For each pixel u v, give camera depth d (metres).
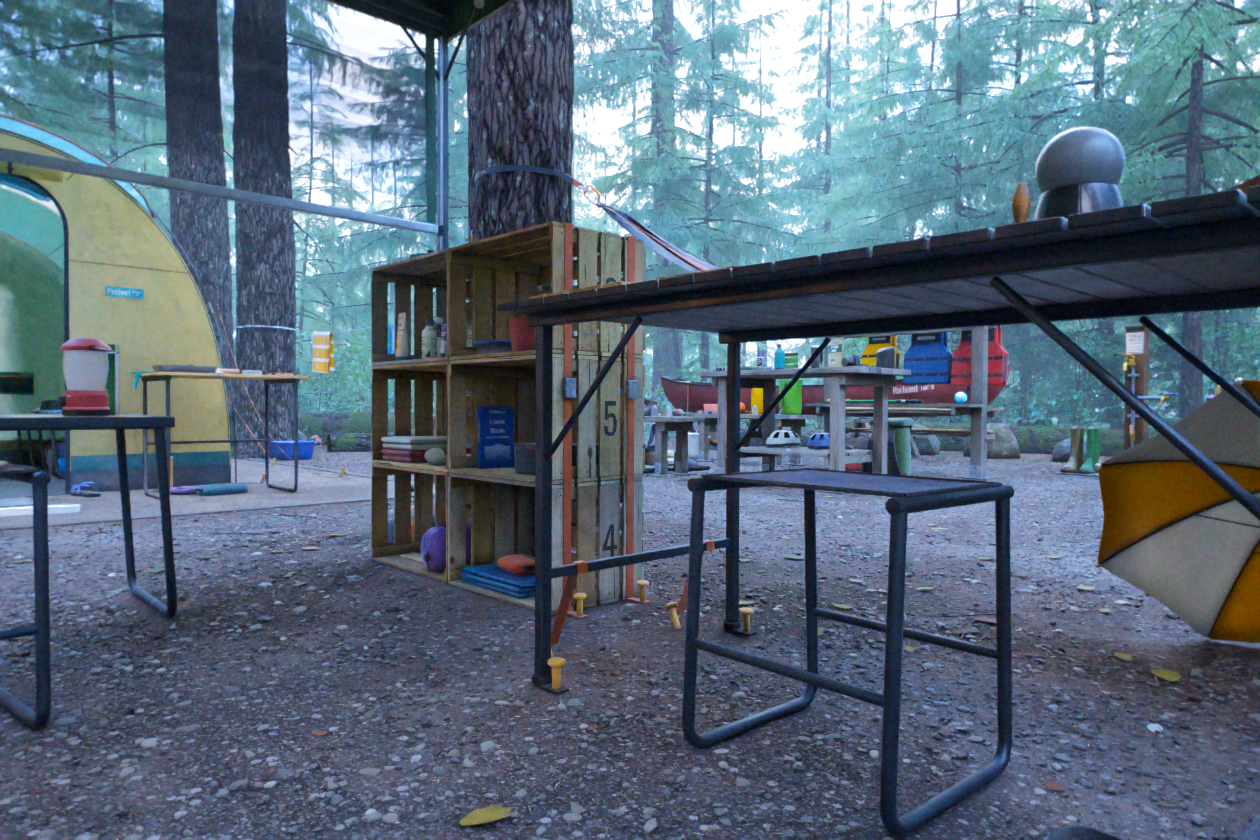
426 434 2.903
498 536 2.522
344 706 1.445
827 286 1.071
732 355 1.909
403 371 2.829
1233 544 1.812
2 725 1.352
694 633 1.237
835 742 1.297
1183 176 9.101
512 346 2.263
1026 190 1.262
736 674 1.612
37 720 1.309
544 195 3.569
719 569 2.668
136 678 1.592
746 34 17.342
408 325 2.849
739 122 16.994
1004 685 1.186
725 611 1.931
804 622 2.019
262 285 8.095
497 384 2.511
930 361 6.567
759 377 5.869
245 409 8.063
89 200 4.826
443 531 2.521
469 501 2.913
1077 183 0.961
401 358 2.746
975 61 12.935
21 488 5.021
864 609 2.155
